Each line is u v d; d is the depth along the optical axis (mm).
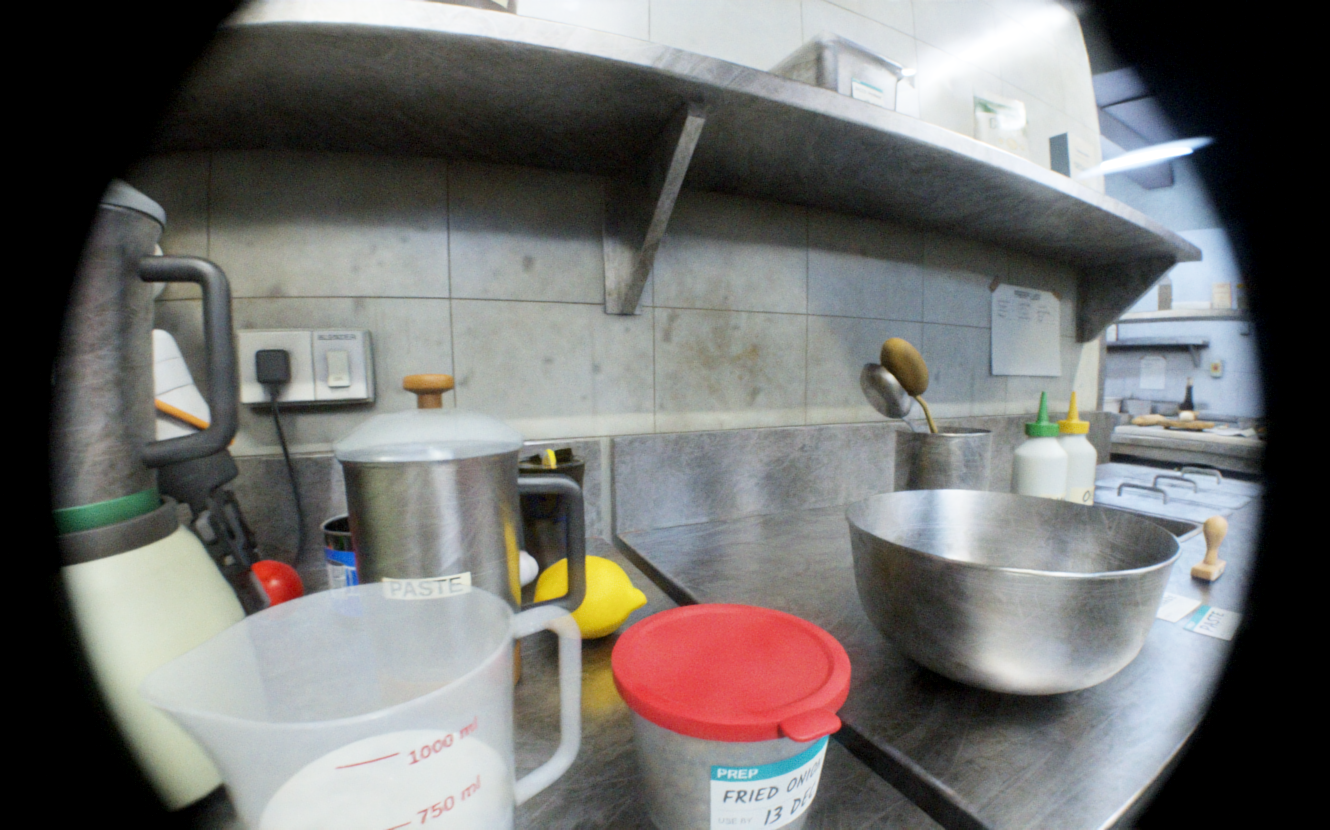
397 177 661
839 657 267
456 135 610
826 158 699
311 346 607
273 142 574
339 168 632
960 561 315
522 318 746
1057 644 297
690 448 841
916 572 343
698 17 797
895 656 432
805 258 924
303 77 448
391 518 329
